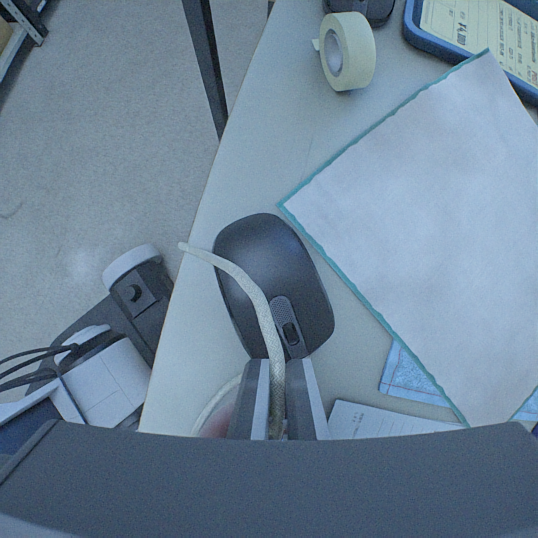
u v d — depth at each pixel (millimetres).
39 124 1053
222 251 183
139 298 840
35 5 935
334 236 215
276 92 219
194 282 214
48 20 1065
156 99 1070
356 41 168
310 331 192
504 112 217
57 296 1039
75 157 1054
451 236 215
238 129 217
